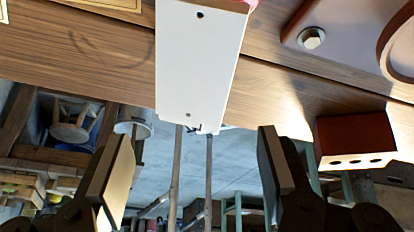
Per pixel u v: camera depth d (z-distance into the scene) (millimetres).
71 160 1364
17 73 273
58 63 258
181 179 3306
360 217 81
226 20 162
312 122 336
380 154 288
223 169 2953
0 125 1385
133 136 1490
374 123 300
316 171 1772
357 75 257
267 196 110
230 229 3953
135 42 232
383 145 286
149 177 3286
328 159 305
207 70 189
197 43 176
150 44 233
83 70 266
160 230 6107
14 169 1266
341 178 1857
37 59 254
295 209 85
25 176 1272
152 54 244
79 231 84
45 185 1482
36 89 1467
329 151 297
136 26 219
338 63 244
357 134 299
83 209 91
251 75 264
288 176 97
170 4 161
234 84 277
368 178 1799
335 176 1857
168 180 3360
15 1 200
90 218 88
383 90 275
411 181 1944
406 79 188
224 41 171
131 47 237
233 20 161
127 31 221
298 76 262
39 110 1964
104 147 123
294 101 299
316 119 320
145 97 303
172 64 192
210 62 184
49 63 259
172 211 1062
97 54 246
